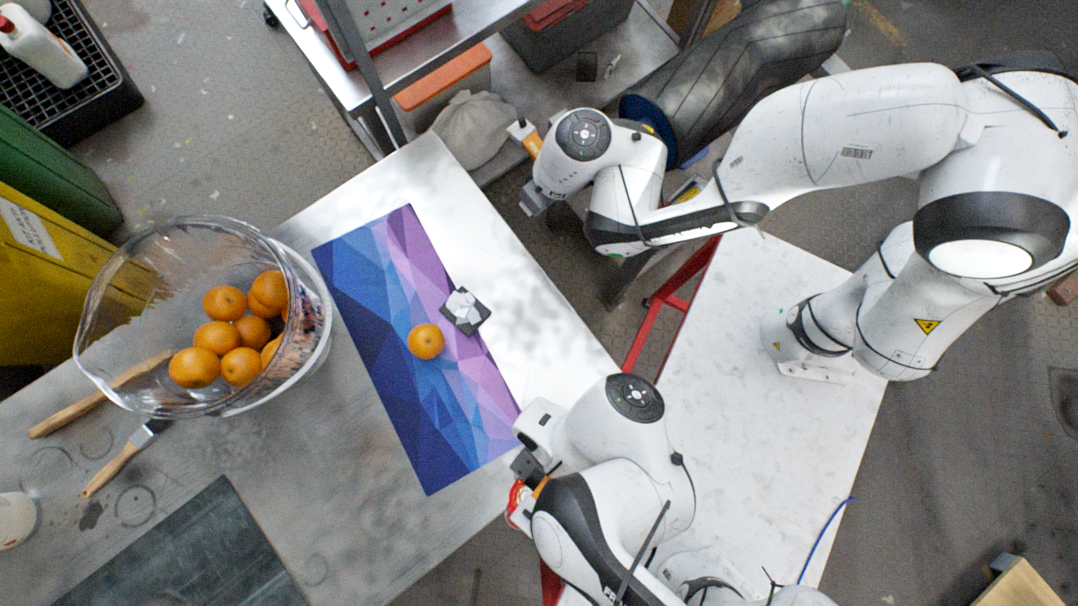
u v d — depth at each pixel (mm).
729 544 964
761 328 1055
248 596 872
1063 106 412
